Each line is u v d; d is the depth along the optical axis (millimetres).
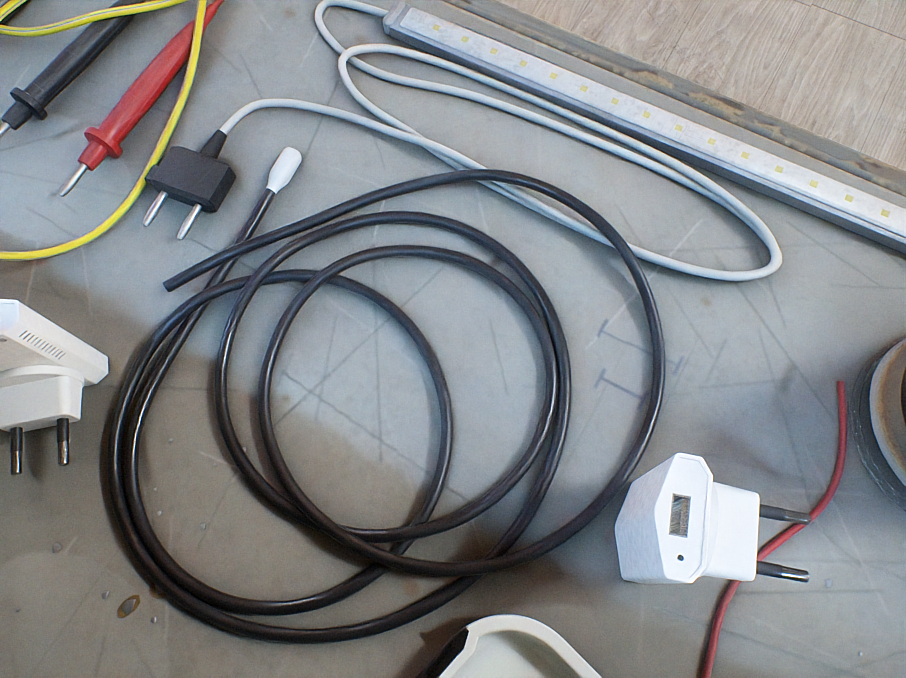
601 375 307
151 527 289
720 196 328
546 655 267
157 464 301
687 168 333
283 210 340
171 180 332
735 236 328
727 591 275
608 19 1373
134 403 310
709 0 1380
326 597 275
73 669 275
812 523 284
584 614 276
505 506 290
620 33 1360
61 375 286
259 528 290
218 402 303
